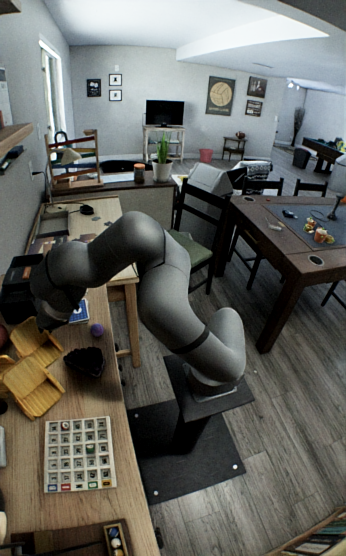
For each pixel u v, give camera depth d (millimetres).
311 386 1525
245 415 1373
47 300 483
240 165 2925
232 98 4739
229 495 1031
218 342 410
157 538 394
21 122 1152
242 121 5179
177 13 1855
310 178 5406
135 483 410
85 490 382
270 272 2442
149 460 1141
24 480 378
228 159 5727
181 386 692
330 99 6841
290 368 1632
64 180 1729
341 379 1563
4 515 195
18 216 1118
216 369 428
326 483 1049
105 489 394
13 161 900
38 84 1480
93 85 3902
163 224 2073
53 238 1199
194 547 838
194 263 1685
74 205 1578
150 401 1409
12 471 385
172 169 4697
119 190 1770
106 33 2690
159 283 374
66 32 2446
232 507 985
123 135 4729
